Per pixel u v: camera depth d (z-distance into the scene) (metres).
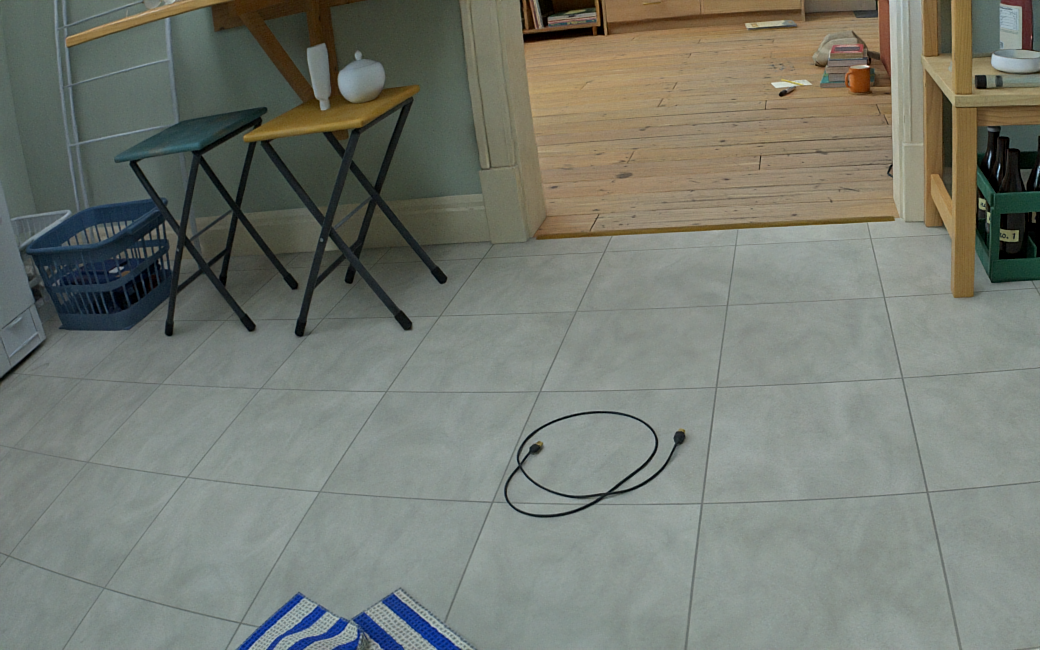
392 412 1.365
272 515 1.080
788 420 1.339
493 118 1.971
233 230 1.812
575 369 1.502
